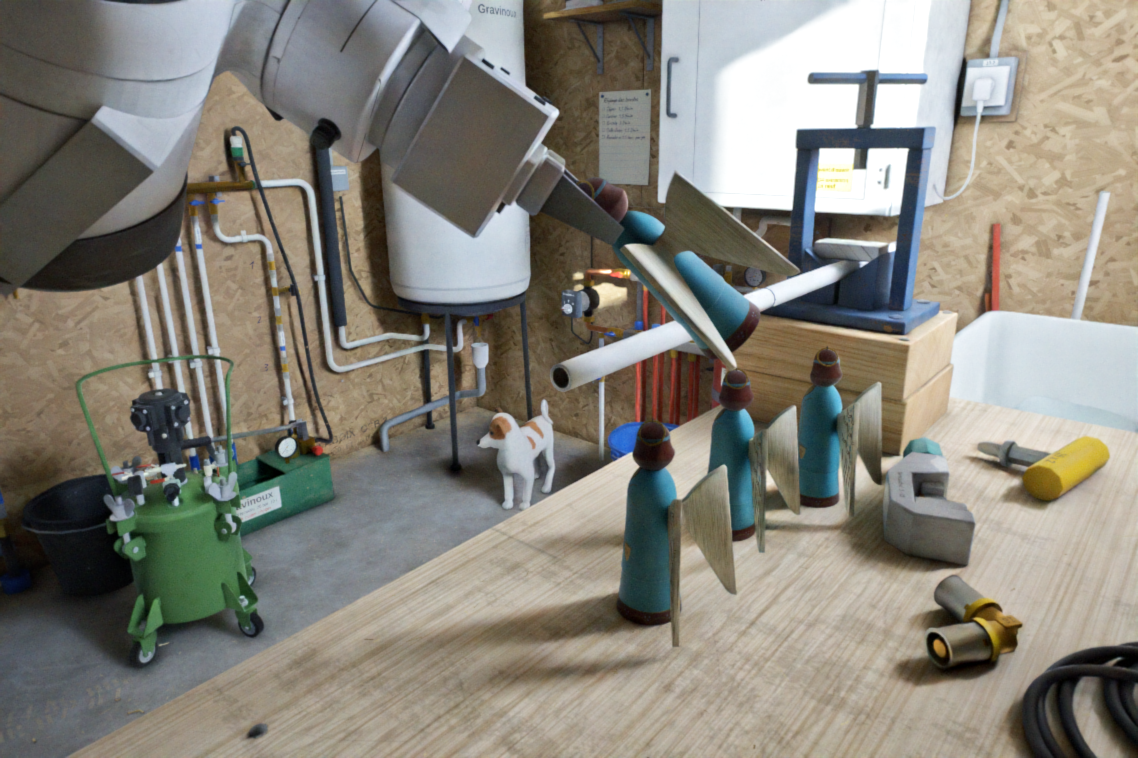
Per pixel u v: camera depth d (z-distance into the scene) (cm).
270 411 260.0
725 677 39.2
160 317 226.9
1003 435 69.1
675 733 35.6
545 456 255.3
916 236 66.1
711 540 43.1
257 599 185.3
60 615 195.4
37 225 29.1
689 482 60.7
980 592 46.0
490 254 255.3
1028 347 129.5
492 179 32.0
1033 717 35.2
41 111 26.0
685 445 67.8
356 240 275.2
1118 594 45.7
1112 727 35.7
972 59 182.4
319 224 260.7
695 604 45.2
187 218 227.4
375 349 290.6
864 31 158.9
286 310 257.4
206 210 231.2
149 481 186.8
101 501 218.4
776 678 39.1
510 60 244.6
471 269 254.1
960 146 190.0
